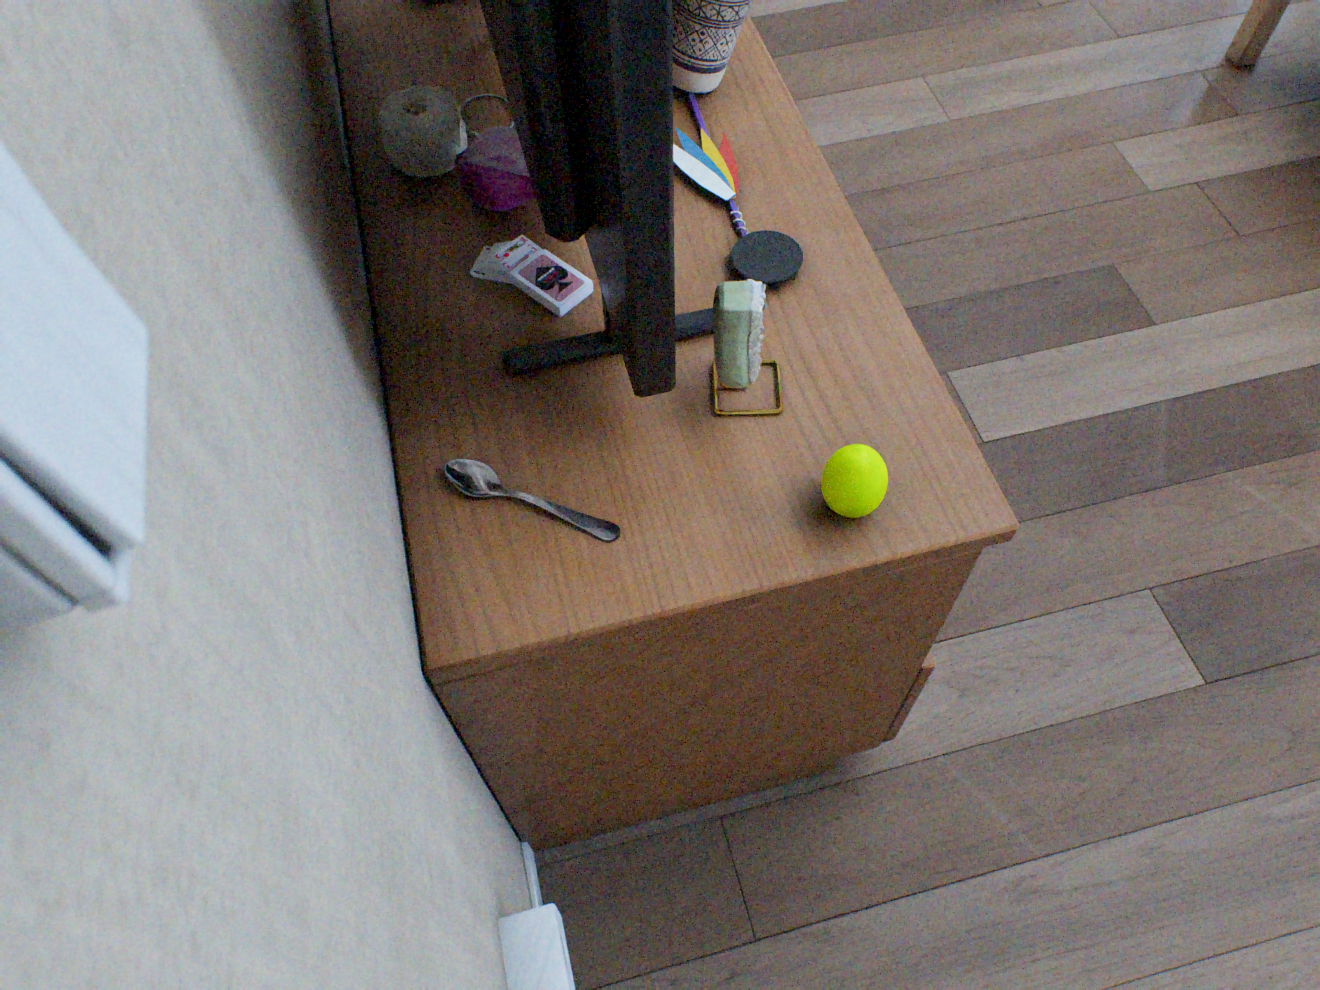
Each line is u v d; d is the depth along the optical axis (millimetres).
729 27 890
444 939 520
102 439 162
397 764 500
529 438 738
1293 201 1610
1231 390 1407
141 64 349
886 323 794
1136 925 1034
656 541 689
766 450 729
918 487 710
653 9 449
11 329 146
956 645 1203
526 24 563
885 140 1709
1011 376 1426
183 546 279
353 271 766
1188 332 1466
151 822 222
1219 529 1286
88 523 158
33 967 169
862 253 837
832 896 1051
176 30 408
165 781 234
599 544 688
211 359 346
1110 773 1118
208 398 332
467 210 872
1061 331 1471
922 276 1536
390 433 759
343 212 790
